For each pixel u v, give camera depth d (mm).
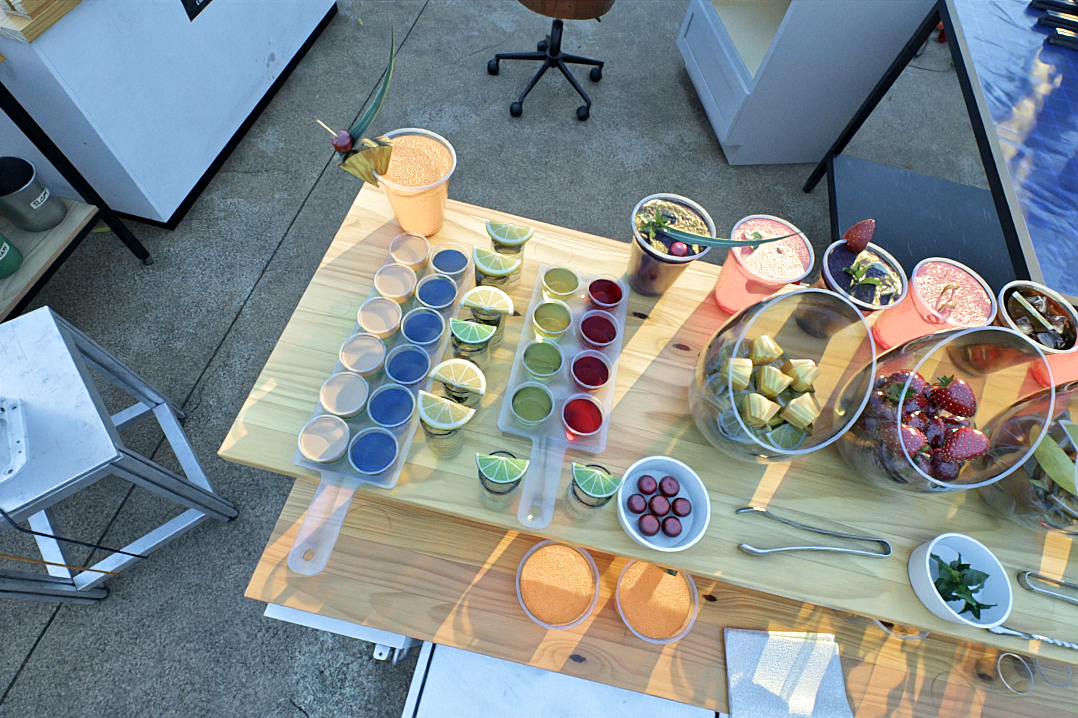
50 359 1061
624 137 2476
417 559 650
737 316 634
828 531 511
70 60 1403
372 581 633
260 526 1505
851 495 543
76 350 1122
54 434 995
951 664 668
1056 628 504
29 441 984
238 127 2114
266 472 1576
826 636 661
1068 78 1497
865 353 631
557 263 639
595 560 675
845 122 2358
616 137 2469
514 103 2410
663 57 2815
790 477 544
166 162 1801
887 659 662
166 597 1397
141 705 1285
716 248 2217
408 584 636
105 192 1779
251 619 1396
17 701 1261
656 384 577
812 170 2528
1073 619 510
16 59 1349
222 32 1908
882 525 532
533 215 2180
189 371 1693
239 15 1970
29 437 987
